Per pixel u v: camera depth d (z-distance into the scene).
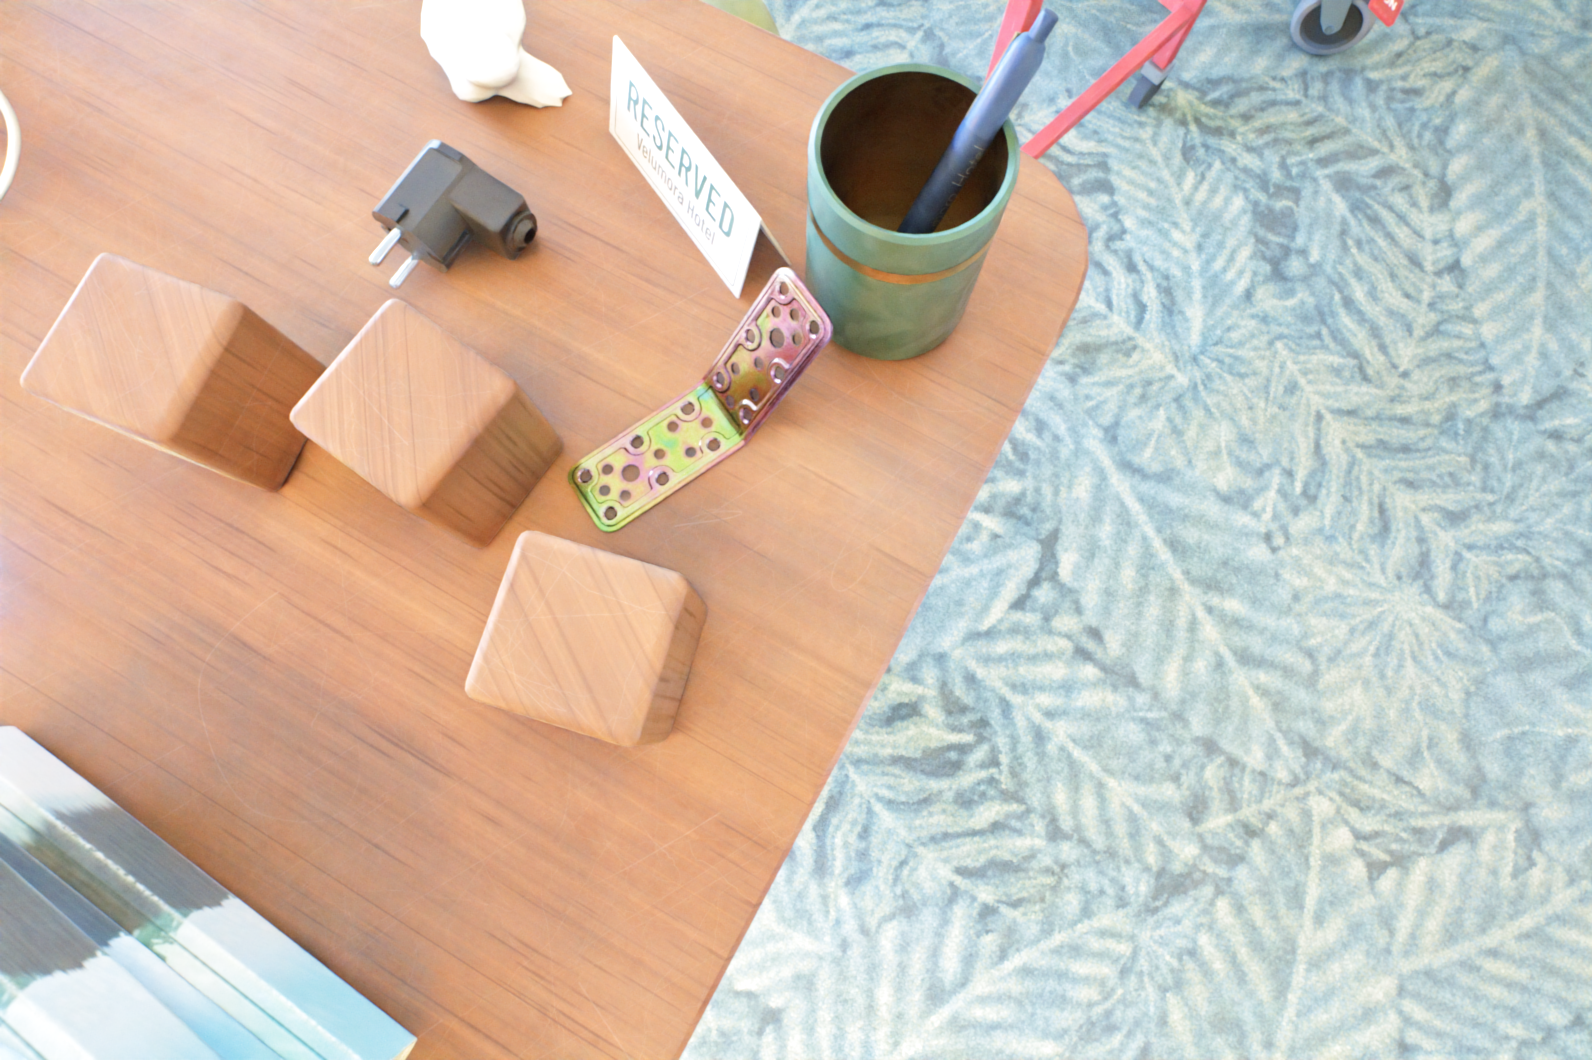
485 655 0.273
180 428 0.296
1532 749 1.207
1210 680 1.230
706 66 0.406
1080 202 1.400
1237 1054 1.123
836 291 0.329
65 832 0.298
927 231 0.318
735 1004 1.139
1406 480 1.295
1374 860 1.175
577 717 0.269
